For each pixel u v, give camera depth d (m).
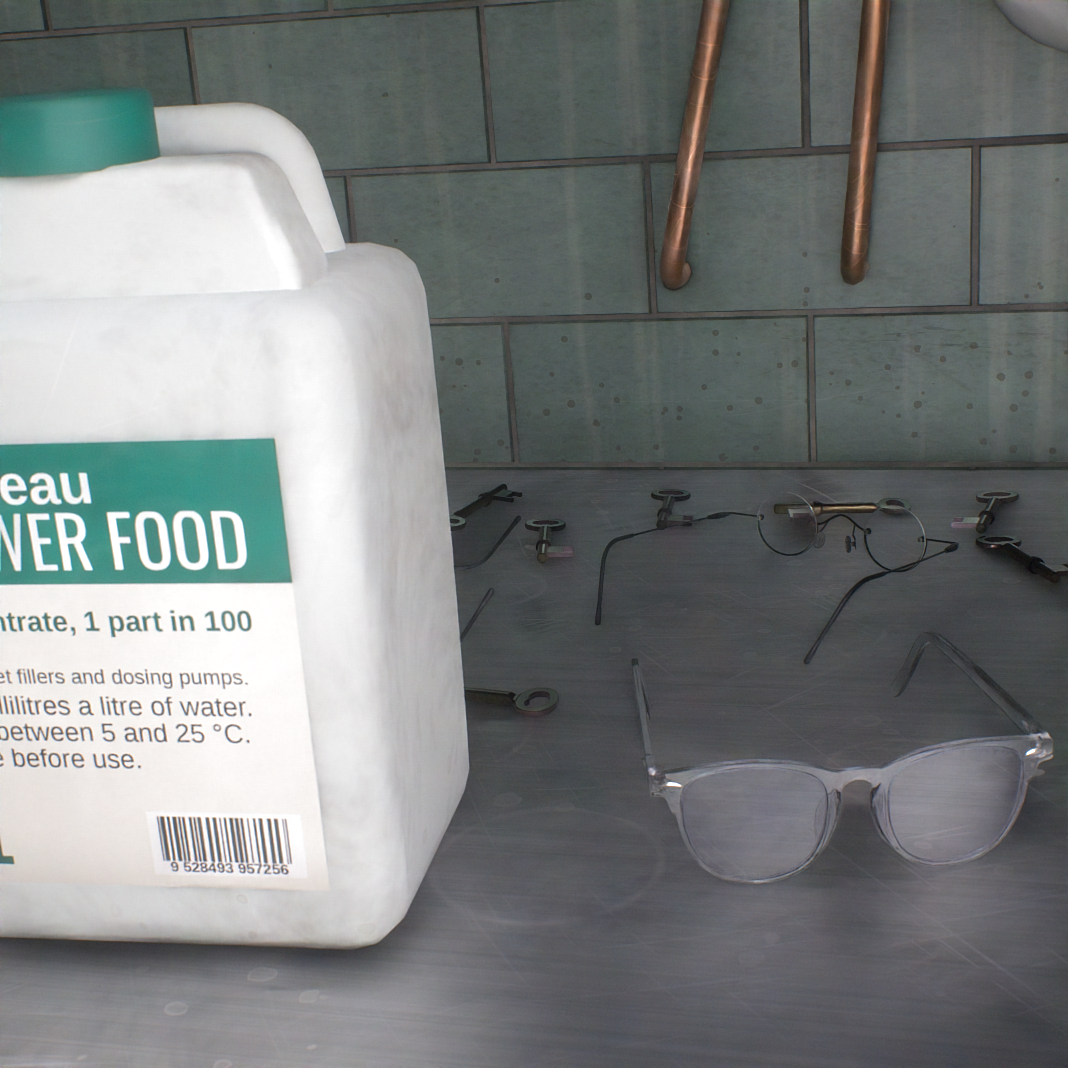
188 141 0.561
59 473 0.506
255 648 0.513
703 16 0.957
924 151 1.006
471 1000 0.524
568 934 0.557
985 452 1.053
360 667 0.518
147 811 0.538
